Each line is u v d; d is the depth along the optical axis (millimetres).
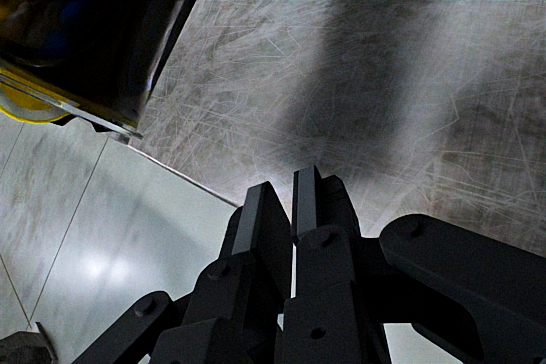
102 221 360
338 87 204
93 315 319
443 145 160
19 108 174
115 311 303
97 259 344
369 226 167
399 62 187
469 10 173
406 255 79
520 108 145
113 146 396
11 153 614
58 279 377
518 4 159
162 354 74
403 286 83
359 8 214
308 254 92
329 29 223
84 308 331
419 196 158
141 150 300
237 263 100
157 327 92
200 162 251
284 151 211
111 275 322
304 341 64
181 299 104
